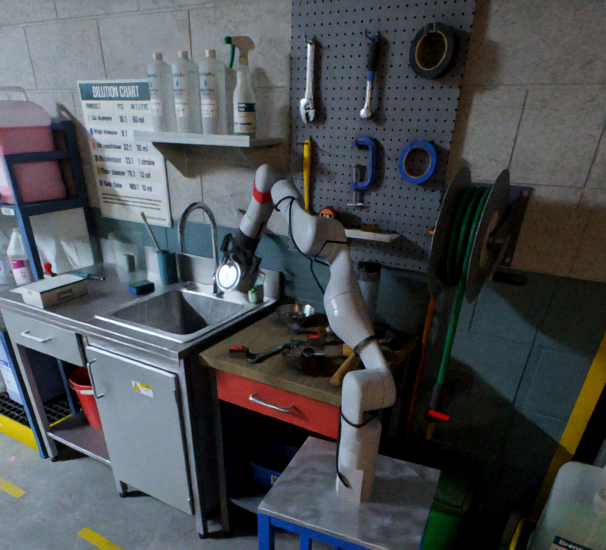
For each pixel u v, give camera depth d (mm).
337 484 1210
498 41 1236
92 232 2344
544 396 1596
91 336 1743
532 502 1802
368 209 1588
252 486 2004
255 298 1899
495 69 1265
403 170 1441
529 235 1402
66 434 2374
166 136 1664
